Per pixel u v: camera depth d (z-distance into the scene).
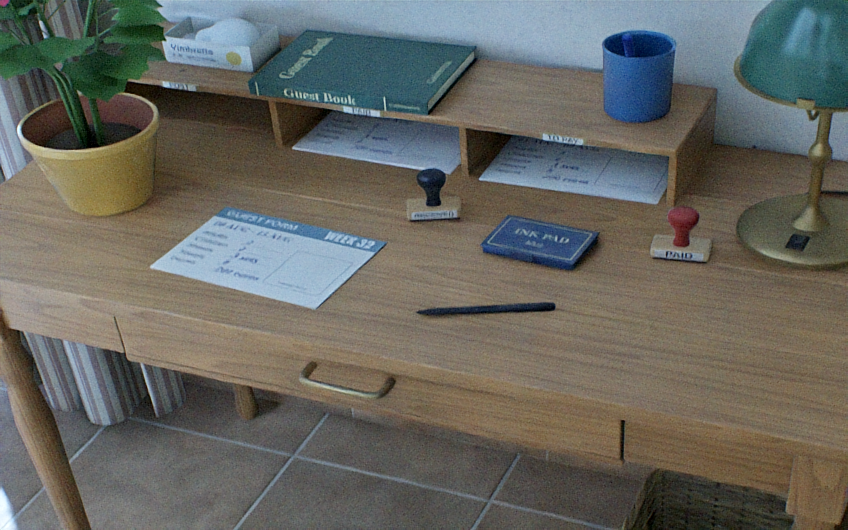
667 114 1.670
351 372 1.557
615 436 1.468
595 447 1.491
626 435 1.464
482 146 1.763
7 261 1.651
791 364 1.412
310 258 1.615
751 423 1.344
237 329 1.520
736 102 1.743
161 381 2.365
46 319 1.708
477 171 1.756
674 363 1.424
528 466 2.328
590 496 2.262
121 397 2.377
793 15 1.367
